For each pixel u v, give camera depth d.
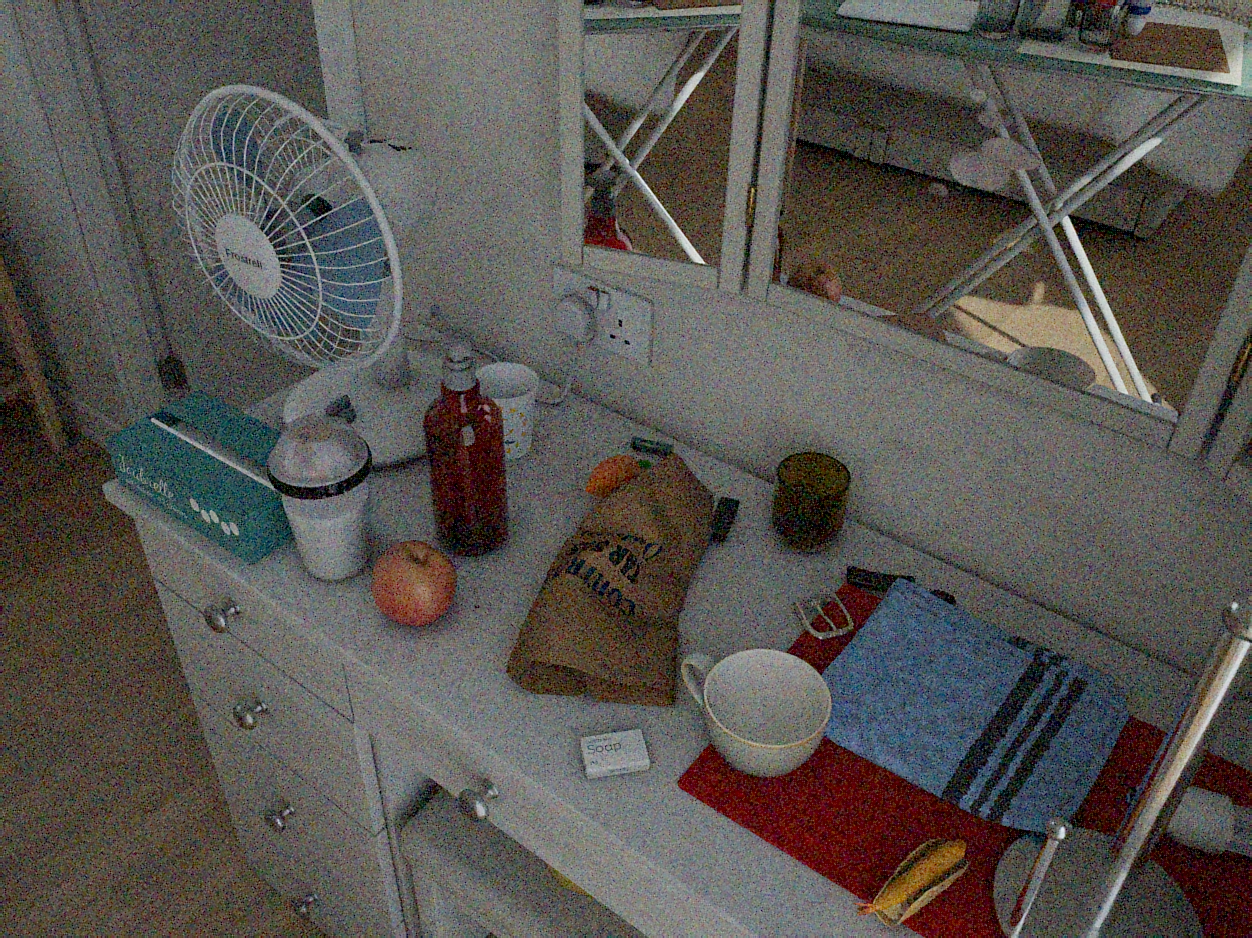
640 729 0.951
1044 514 1.072
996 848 0.877
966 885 0.850
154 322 2.273
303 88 2.278
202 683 1.385
